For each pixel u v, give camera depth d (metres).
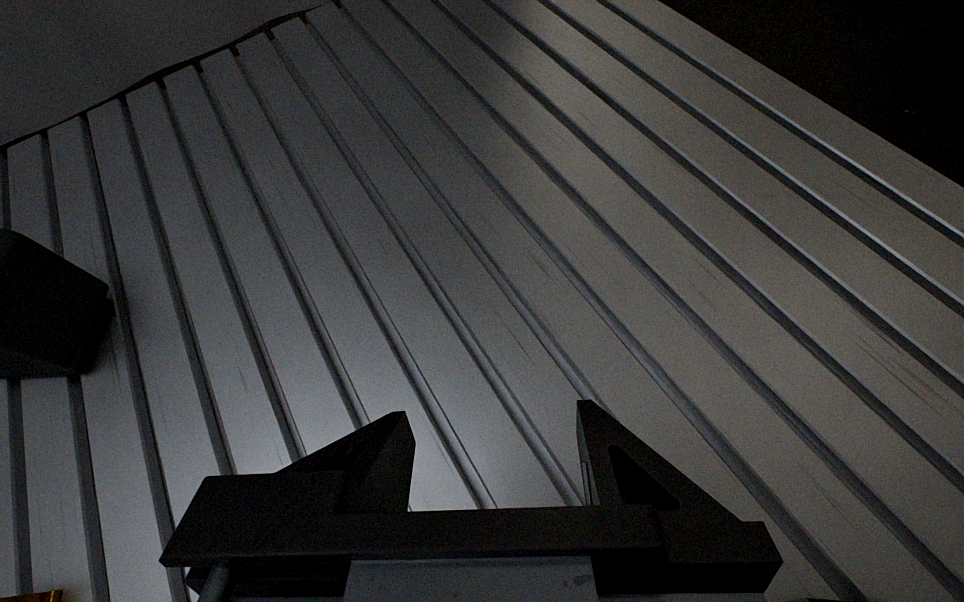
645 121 0.390
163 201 0.422
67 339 0.327
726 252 0.322
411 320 0.330
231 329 0.346
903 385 0.267
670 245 0.330
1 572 0.285
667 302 0.310
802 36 1.529
